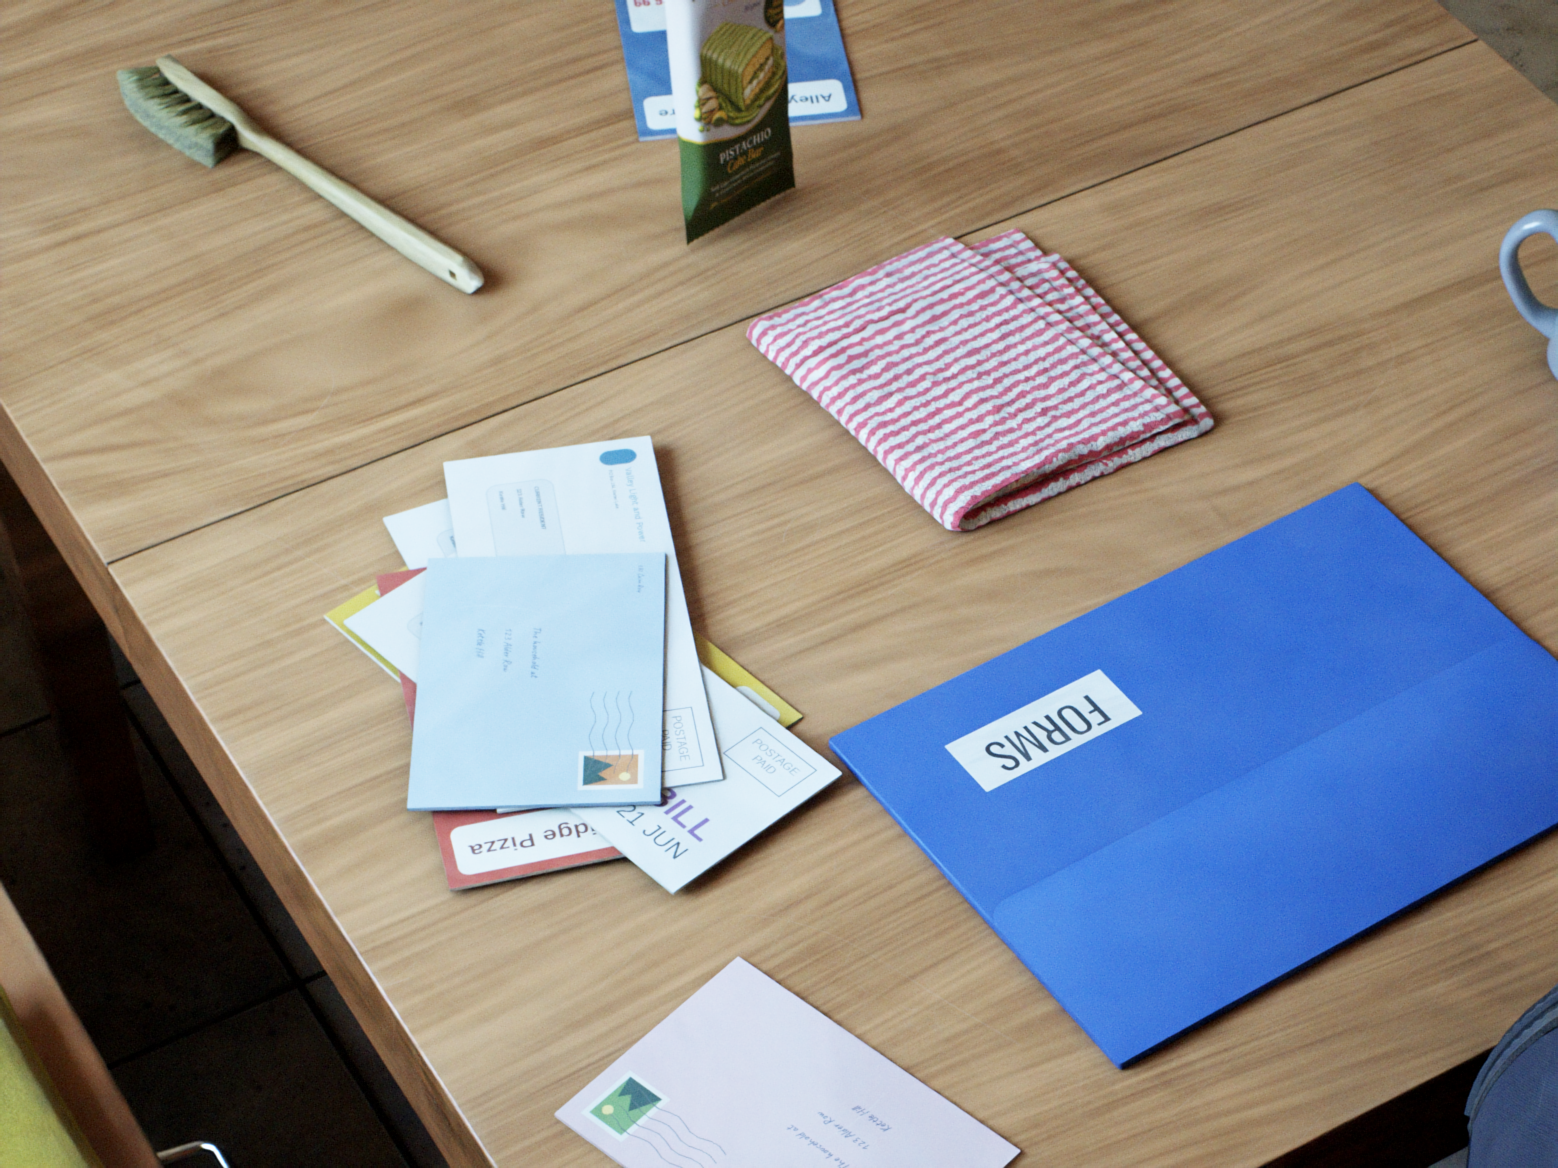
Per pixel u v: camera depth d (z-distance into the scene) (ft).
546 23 6.465
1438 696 5.339
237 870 8.352
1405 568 5.525
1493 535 5.602
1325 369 5.860
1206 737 5.281
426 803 5.147
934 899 5.086
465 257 5.931
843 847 5.150
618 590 5.442
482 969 4.990
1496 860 5.138
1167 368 5.820
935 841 5.137
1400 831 5.158
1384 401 5.809
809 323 5.868
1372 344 5.903
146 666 5.575
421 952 5.009
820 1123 4.810
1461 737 5.284
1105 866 5.106
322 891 5.082
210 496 5.623
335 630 5.429
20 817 8.454
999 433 5.676
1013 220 6.106
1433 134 6.282
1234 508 5.635
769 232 6.076
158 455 5.685
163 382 5.801
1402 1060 4.904
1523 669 5.379
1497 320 5.948
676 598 5.442
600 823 5.143
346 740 5.277
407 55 6.396
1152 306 5.960
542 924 5.046
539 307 5.938
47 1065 6.064
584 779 5.182
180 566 5.517
